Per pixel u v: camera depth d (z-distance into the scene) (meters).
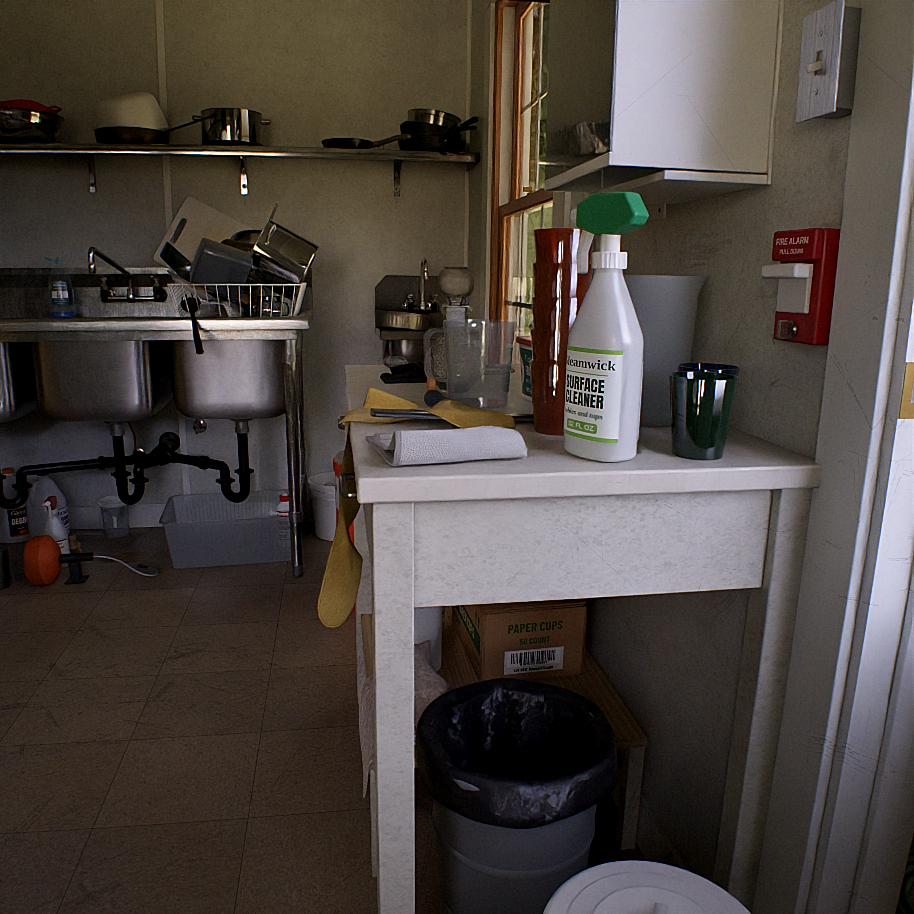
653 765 1.387
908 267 0.734
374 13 2.935
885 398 0.767
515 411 1.181
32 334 2.397
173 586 2.631
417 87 3.023
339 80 2.973
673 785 1.301
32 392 2.593
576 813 0.995
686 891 0.841
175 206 2.987
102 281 2.979
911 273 0.730
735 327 1.069
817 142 0.868
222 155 2.705
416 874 1.360
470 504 0.831
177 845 1.417
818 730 0.868
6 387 2.447
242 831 1.460
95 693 1.939
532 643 1.537
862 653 0.816
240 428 2.809
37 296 2.937
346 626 2.351
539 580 0.864
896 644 0.821
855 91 0.775
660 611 1.347
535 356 1.228
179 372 2.518
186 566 2.815
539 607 1.528
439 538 0.834
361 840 1.443
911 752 0.861
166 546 3.020
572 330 0.864
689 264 1.204
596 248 1.632
